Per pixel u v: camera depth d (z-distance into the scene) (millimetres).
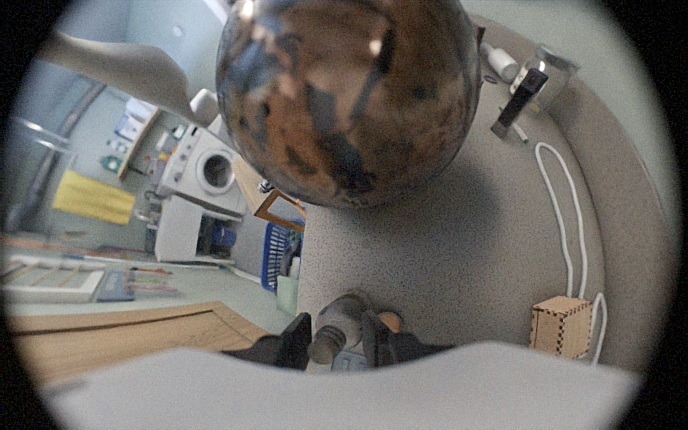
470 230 127
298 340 54
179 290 500
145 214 831
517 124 113
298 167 55
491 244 113
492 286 102
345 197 72
